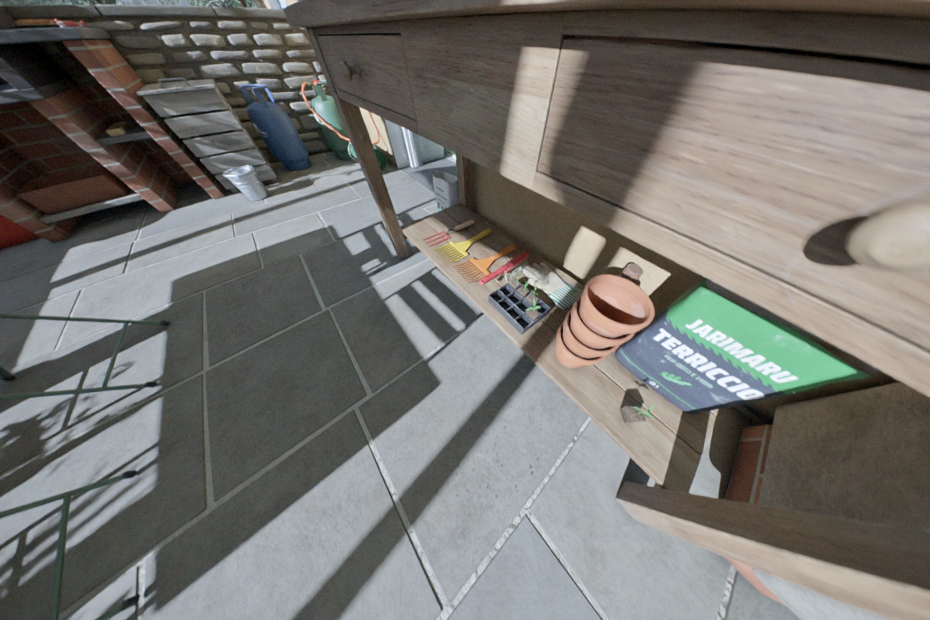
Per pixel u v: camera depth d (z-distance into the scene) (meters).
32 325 0.808
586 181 0.208
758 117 0.116
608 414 0.555
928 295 0.102
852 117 0.095
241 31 1.434
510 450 0.634
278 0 2.379
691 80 0.127
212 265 1.071
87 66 0.928
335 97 0.623
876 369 0.401
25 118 1.087
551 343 0.681
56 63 1.067
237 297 0.949
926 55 0.076
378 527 0.519
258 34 1.488
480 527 0.527
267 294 0.967
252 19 1.434
